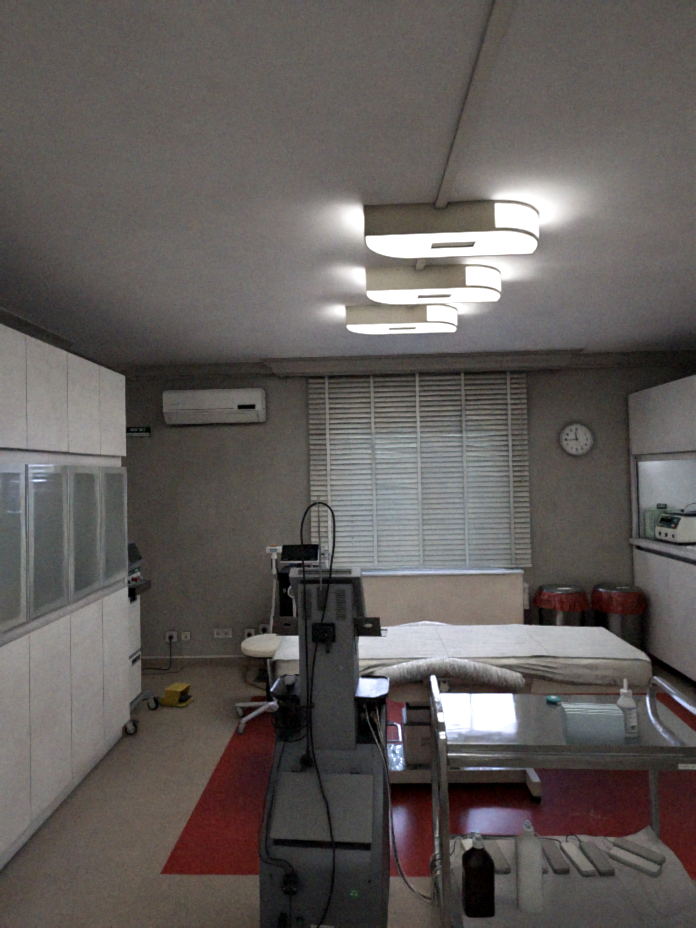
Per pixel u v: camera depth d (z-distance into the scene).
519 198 2.146
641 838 2.224
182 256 2.635
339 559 5.010
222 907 2.228
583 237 2.519
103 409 3.437
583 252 2.694
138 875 2.419
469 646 3.022
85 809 2.912
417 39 1.348
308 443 5.117
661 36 1.355
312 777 2.031
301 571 2.154
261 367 5.100
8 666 2.464
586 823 2.706
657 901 1.907
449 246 2.308
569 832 2.642
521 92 1.545
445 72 1.461
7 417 2.497
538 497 5.052
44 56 1.375
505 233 2.186
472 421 5.009
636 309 3.681
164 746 3.578
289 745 2.135
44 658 2.743
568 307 3.601
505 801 2.901
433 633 3.286
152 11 1.250
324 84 1.496
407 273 2.818
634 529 4.984
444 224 2.159
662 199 2.179
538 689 4.375
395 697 2.937
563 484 5.048
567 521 5.040
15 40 1.324
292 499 5.111
